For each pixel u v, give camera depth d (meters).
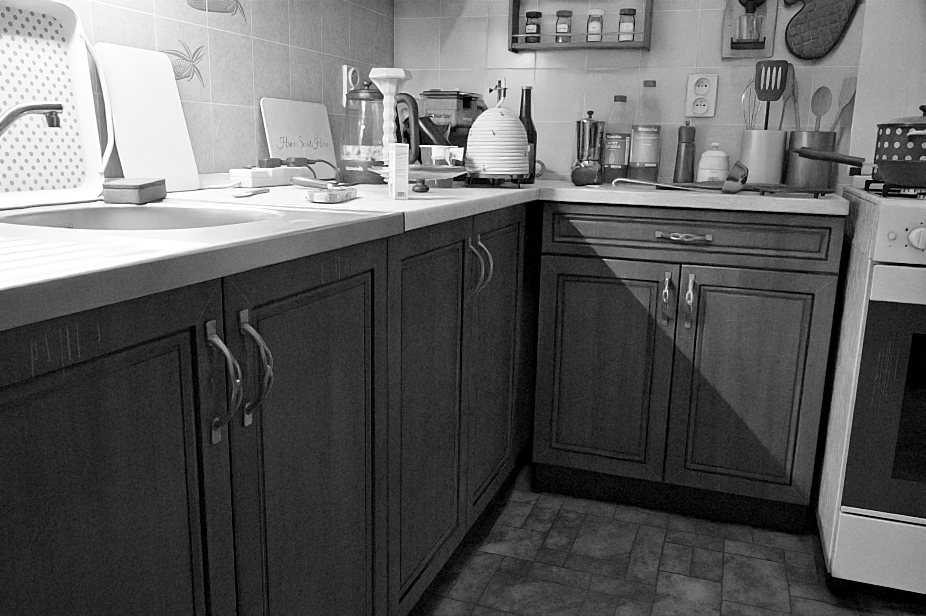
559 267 1.958
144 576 0.737
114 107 1.319
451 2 2.315
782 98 2.069
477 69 2.328
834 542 1.629
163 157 1.413
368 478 1.197
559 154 2.296
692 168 2.125
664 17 2.127
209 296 0.782
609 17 2.174
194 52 1.545
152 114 1.402
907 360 1.474
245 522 0.880
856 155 1.954
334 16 2.045
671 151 2.189
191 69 1.541
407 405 1.321
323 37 2.002
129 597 0.721
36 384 0.598
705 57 2.112
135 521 0.719
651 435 1.964
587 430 2.025
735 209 1.774
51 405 0.616
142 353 0.707
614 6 2.164
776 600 1.655
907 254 1.438
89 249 0.759
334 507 1.099
